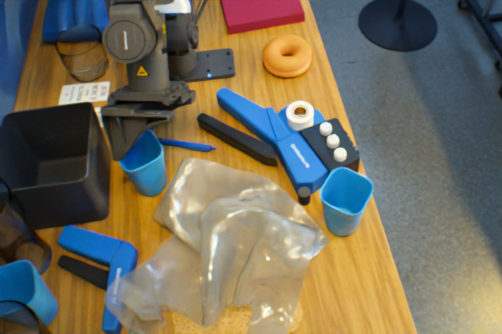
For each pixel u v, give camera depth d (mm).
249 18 1021
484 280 1563
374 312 659
